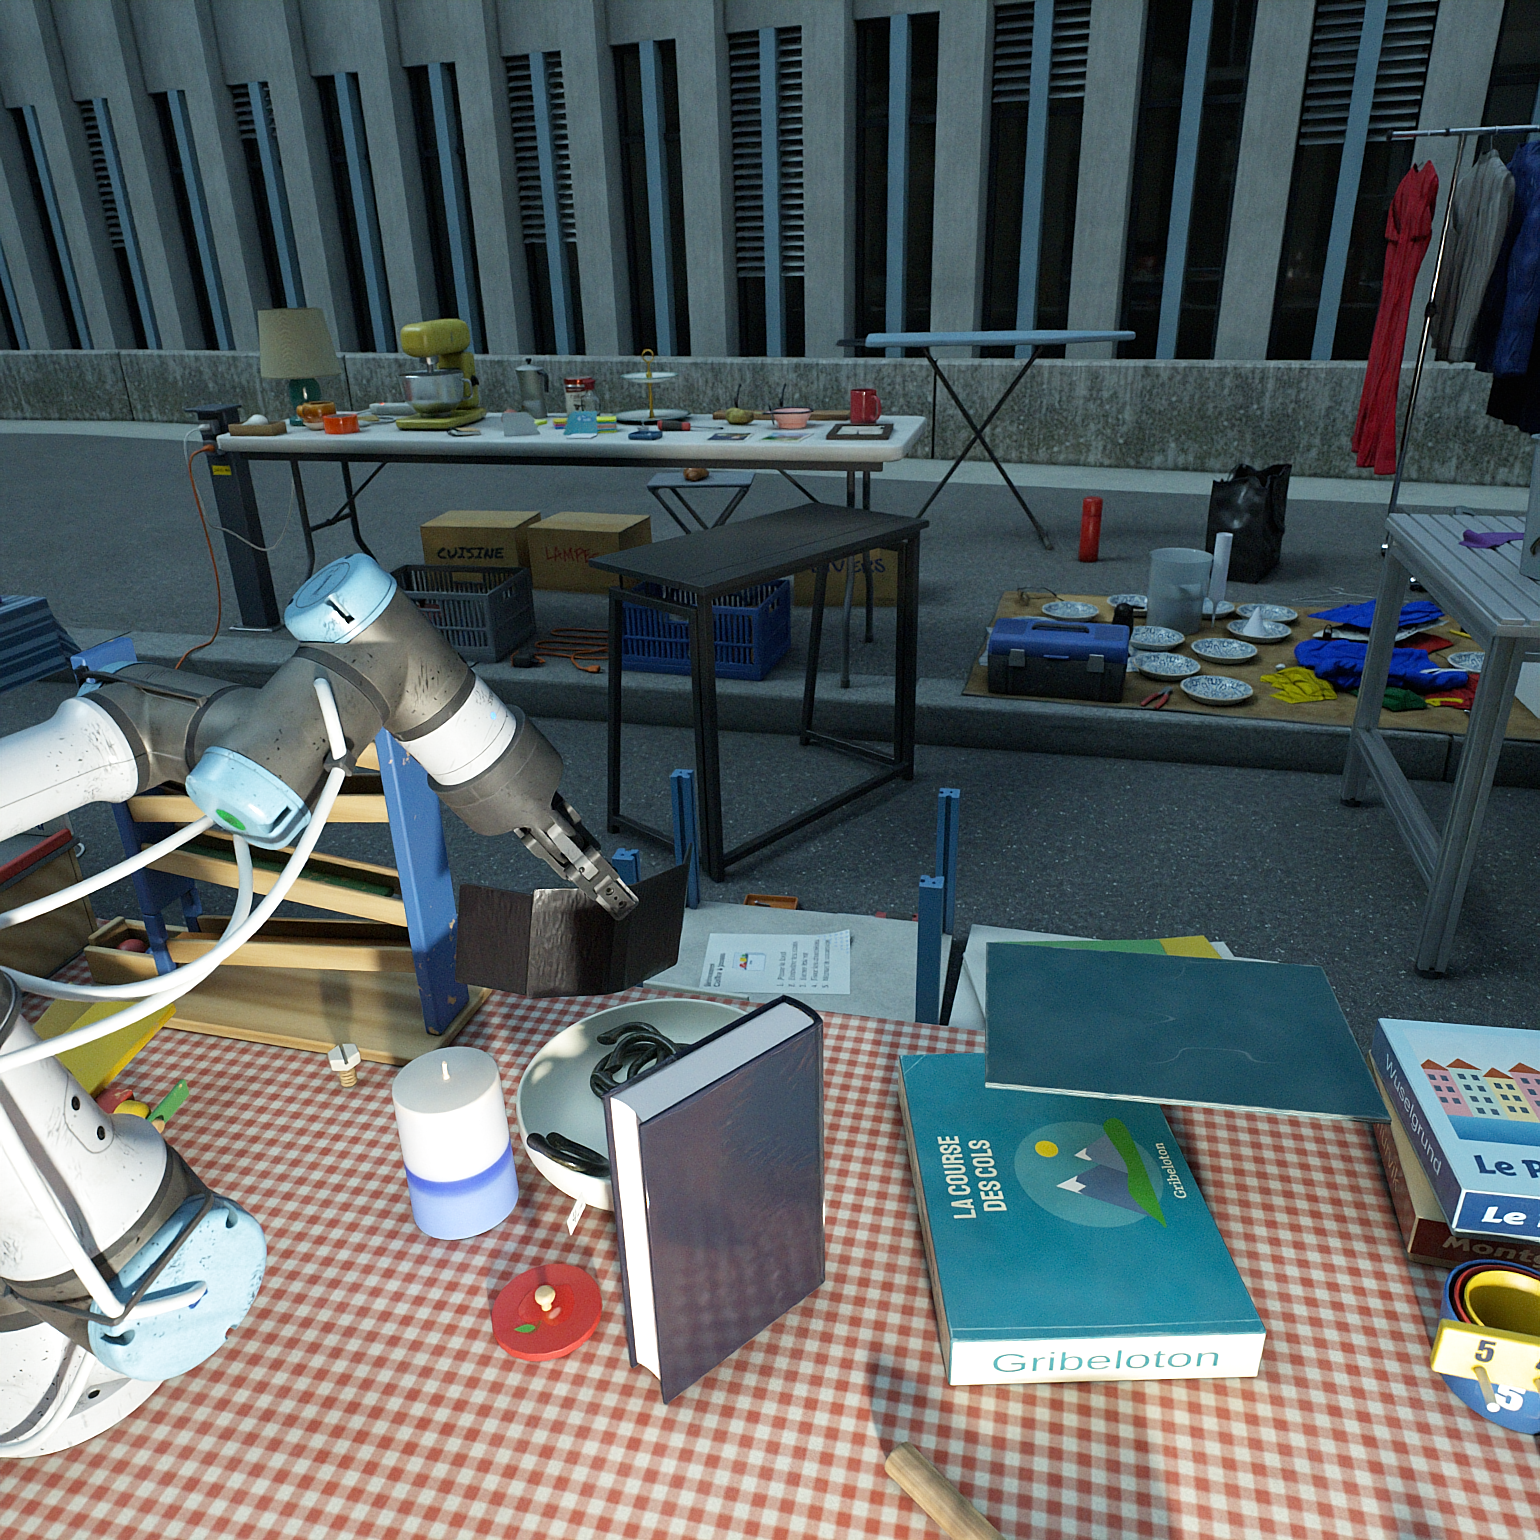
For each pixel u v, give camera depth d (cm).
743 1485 65.9
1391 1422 68.4
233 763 59.9
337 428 366.2
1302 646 364.6
